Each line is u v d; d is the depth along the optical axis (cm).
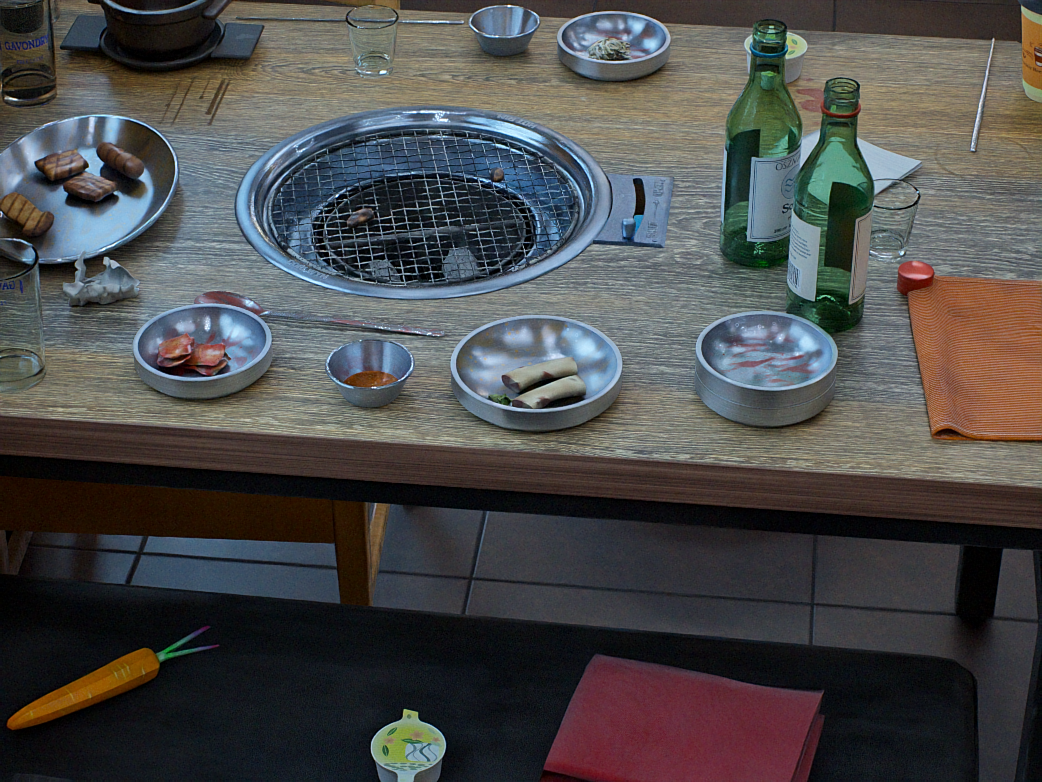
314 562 292.4
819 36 246.1
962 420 191.4
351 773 200.7
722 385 190.1
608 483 190.0
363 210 217.9
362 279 210.7
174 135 230.1
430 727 200.6
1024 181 222.5
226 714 206.6
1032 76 233.1
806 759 200.1
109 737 204.2
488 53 243.4
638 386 196.3
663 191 220.9
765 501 189.1
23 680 209.9
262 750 202.9
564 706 207.2
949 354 199.0
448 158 233.2
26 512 253.6
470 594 287.4
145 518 253.0
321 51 243.9
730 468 187.7
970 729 205.9
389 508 278.1
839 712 206.3
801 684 209.1
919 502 187.4
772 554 293.2
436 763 197.6
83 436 193.6
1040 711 198.4
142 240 214.8
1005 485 185.6
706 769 197.8
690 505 191.6
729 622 283.1
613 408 193.9
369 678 210.2
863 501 188.0
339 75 239.7
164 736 204.3
